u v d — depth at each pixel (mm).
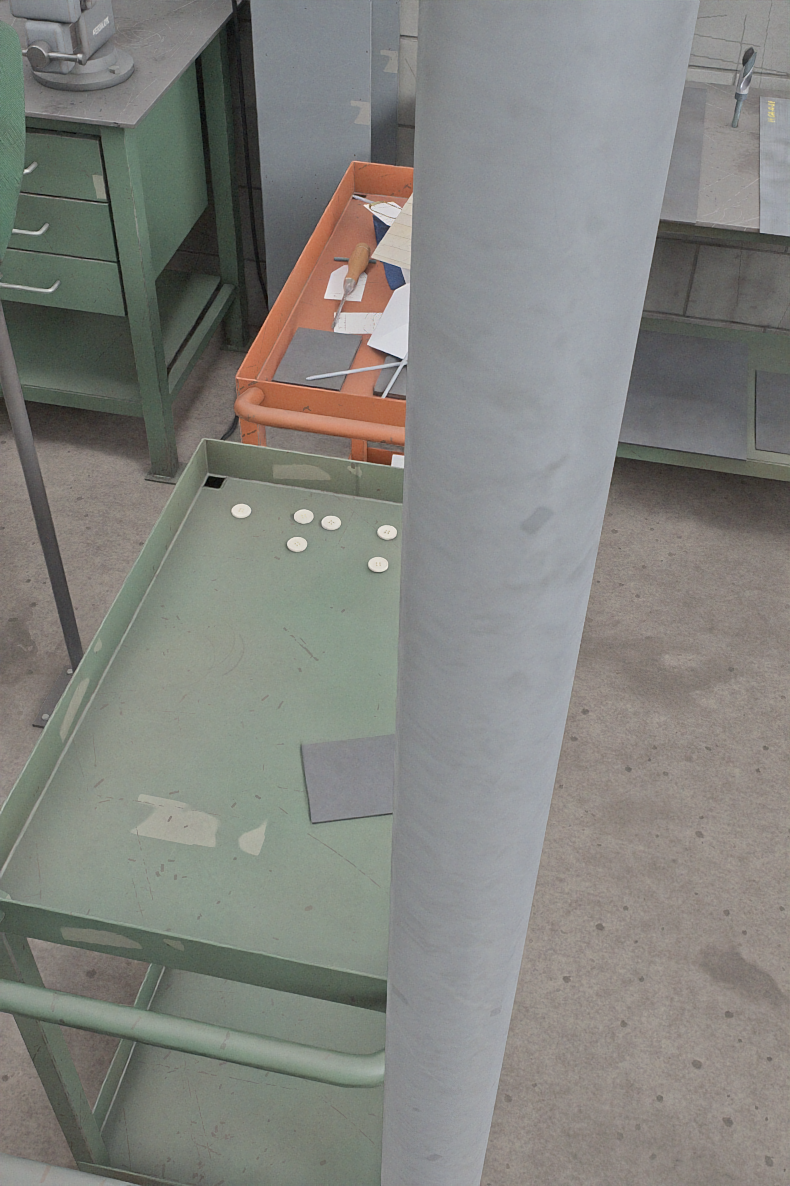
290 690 1371
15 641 2499
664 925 2070
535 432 142
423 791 198
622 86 116
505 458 146
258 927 1159
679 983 1994
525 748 187
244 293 3196
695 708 2416
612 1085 1871
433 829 202
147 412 2750
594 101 116
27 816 1236
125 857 1210
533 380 137
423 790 198
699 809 2243
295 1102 1681
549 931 2056
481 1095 278
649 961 2021
